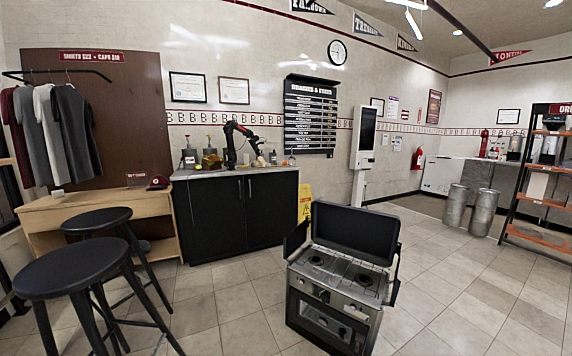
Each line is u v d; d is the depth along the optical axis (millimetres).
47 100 1036
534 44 2135
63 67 1271
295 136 2251
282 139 2244
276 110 2126
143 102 1572
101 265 529
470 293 1230
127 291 1342
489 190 2028
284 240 997
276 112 2132
